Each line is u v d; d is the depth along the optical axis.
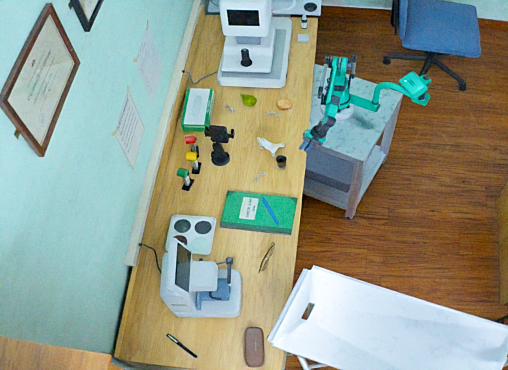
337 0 3.702
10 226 1.270
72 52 1.472
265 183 2.367
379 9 3.708
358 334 1.882
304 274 2.001
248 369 1.988
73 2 1.450
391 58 3.546
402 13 2.896
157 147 2.338
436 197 3.106
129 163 2.081
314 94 2.662
